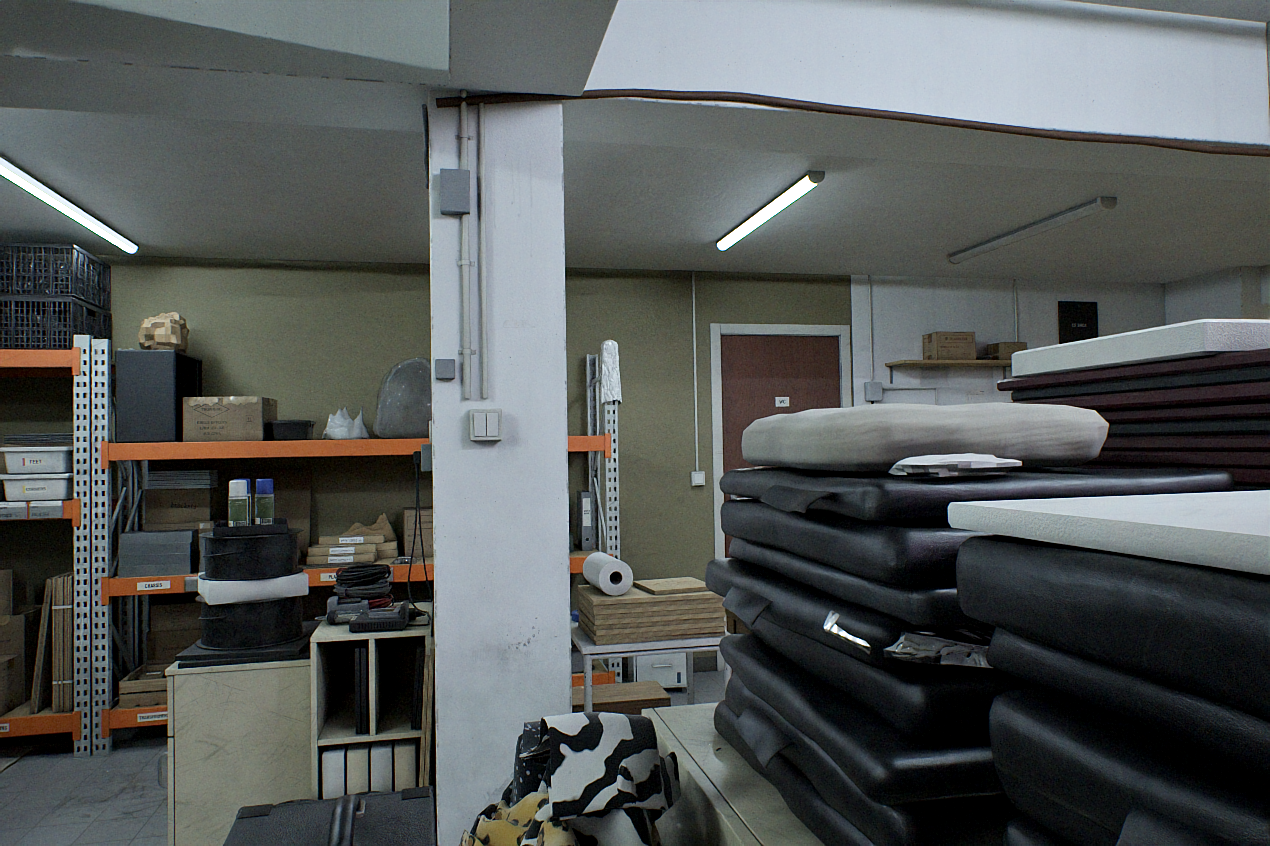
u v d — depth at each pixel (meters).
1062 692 0.553
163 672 4.257
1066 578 0.505
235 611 2.486
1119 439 1.124
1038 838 0.578
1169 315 5.984
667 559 5.199
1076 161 2.935
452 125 2.263
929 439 0.879
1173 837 0.420
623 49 2.340
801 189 3.482
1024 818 0.605
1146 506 0.579
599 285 5.159
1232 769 0.449
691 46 2.382
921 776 0.711
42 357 3.944
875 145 2.741
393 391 4.463
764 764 0.928
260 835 0.662
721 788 1.018
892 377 5.552
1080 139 2.630
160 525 4.397
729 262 5.068
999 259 5.119
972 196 3.772
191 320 4.666
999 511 0.588
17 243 3.979
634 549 5.157
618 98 2.336
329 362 4.813
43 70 2.095
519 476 2.274
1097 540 0.501
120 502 4.420
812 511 0.936
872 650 0.763
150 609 4.540
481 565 2.246
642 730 0.971
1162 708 0.468
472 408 2.252
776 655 1.087
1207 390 0.964
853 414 0.901
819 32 2.467
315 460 4.782
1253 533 0.412
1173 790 0.428
